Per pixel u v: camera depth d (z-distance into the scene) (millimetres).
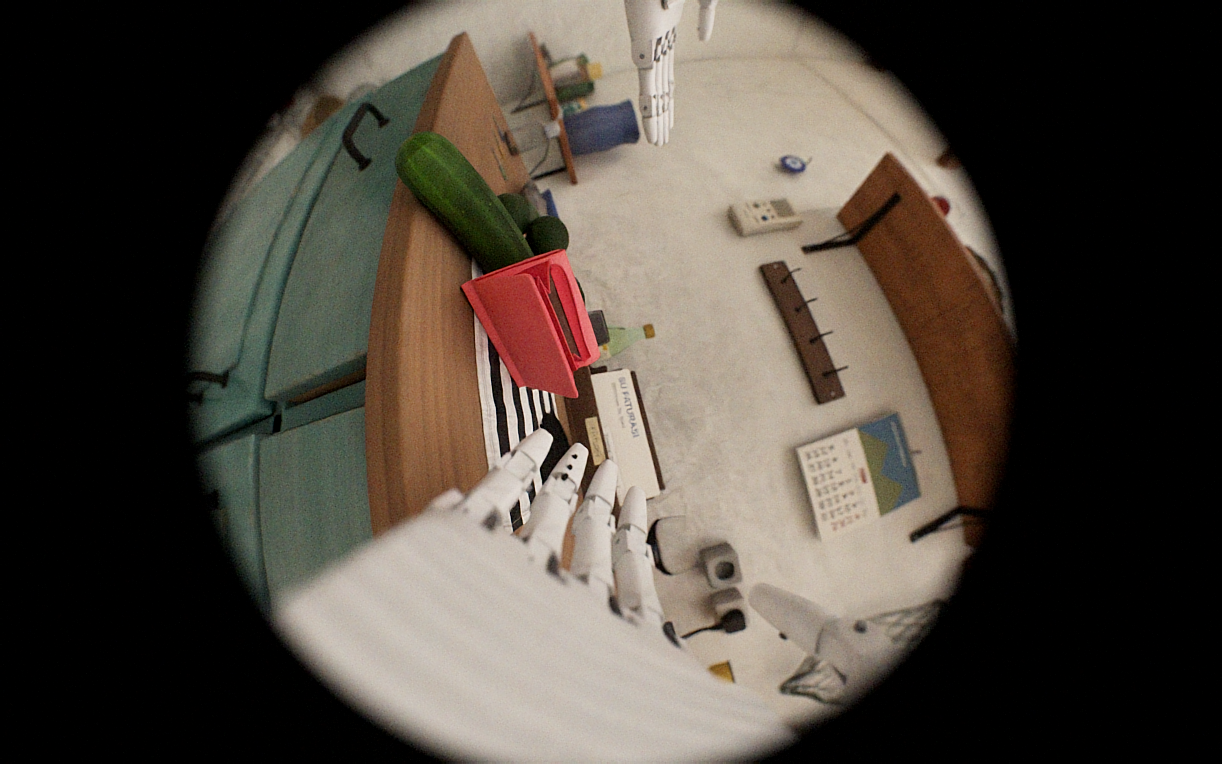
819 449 444
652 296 600
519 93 923
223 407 149
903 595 350
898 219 410
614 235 659
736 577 397
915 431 431
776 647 379
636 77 876
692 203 653
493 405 178
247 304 170
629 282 617
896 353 477
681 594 440
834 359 501
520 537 65
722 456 494
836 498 416
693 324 569
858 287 529
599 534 86
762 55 841
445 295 151
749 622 371
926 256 375
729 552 412
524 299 148
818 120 687
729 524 460
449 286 157
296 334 145
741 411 510
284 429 149
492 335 192
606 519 100
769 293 560
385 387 104
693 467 498
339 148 236
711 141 708
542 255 176
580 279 640
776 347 528
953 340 359
